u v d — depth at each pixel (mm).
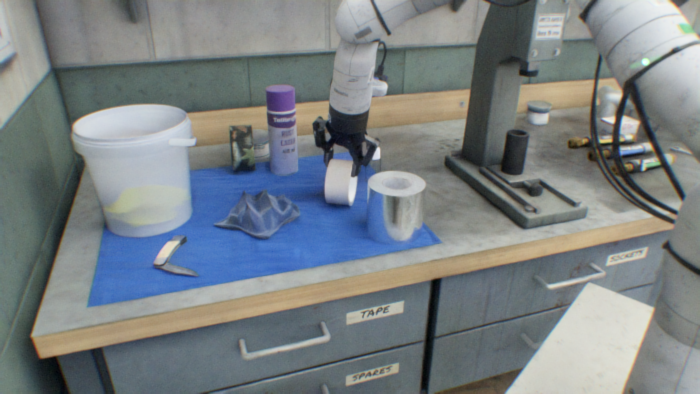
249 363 860
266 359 869
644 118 547
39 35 1080
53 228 984
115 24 1164
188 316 762
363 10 738
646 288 1155
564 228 975
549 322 1089
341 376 950
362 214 1012
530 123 1541
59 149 1115
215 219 987
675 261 532
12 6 918
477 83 1120
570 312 800
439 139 1407
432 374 1036
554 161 1274
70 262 852
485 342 1046
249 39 1279
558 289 1047
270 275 827
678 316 535
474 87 1134
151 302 761
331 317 874
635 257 1086
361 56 820
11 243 755
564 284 978
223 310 779
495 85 1064
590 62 1664
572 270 1034
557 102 1665
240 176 1167
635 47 547
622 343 738
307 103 1391
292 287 801
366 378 975
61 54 1155
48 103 1077
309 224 974
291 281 813
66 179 1151
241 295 780
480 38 1084
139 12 1170
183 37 1225
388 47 1414
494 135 1121
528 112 1539
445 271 898
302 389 931
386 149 1334
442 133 1452
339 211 1022
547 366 696
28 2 1027
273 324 839
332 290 832
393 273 859
